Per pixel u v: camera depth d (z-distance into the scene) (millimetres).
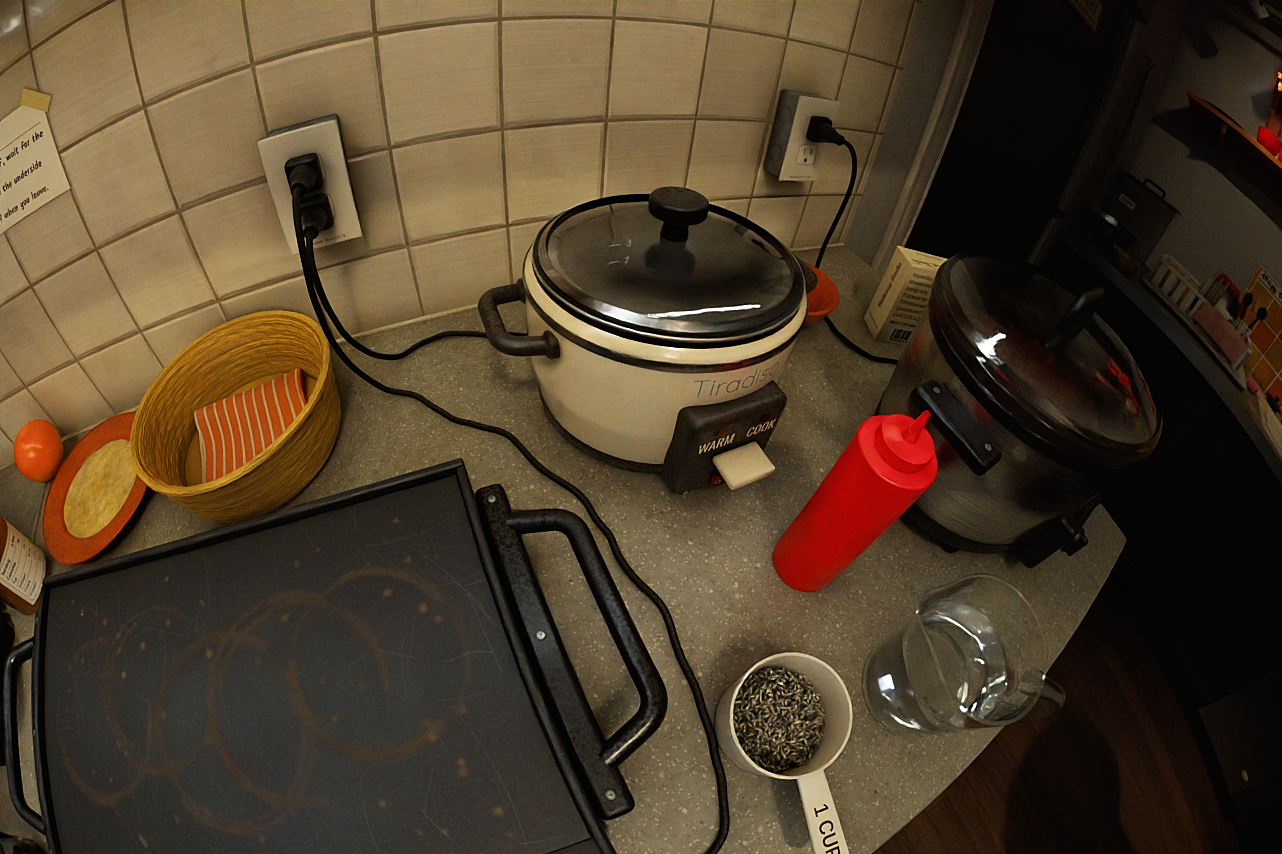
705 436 321
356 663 241
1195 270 1019
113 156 228
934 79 564
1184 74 715
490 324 324
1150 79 769
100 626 200
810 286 402
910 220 785
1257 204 628
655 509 395
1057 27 539
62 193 210
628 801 210
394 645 253
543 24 351
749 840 227
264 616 247
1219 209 819
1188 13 531
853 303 636
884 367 548
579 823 197
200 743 178
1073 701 962
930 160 683
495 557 306
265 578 264
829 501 285
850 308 626
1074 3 480
